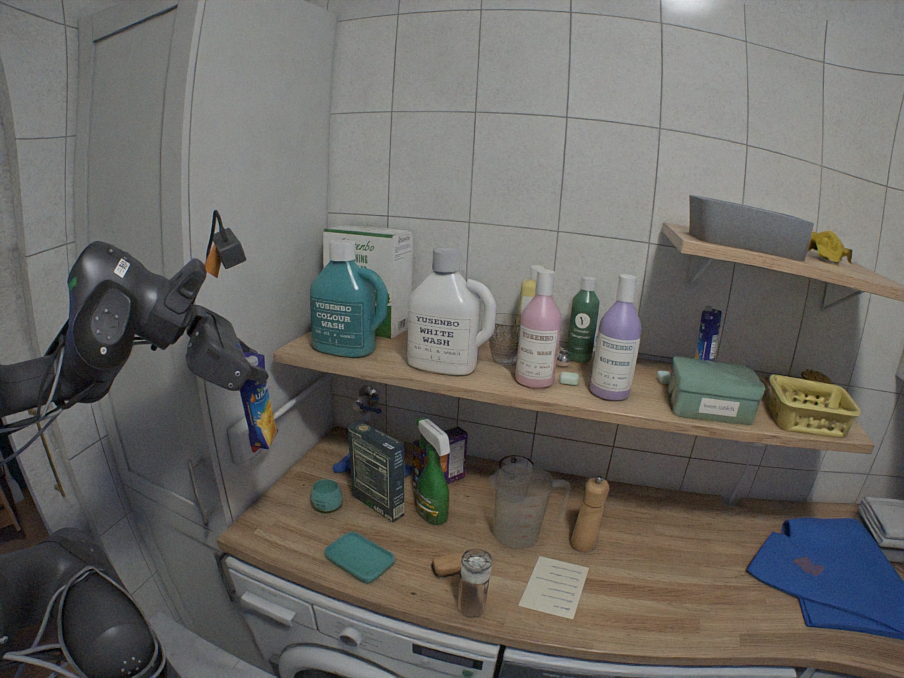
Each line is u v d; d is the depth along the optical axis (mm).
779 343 988
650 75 902
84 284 483
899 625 623
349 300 974
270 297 1043
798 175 862
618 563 932
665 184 970
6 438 1841
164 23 653
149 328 564
